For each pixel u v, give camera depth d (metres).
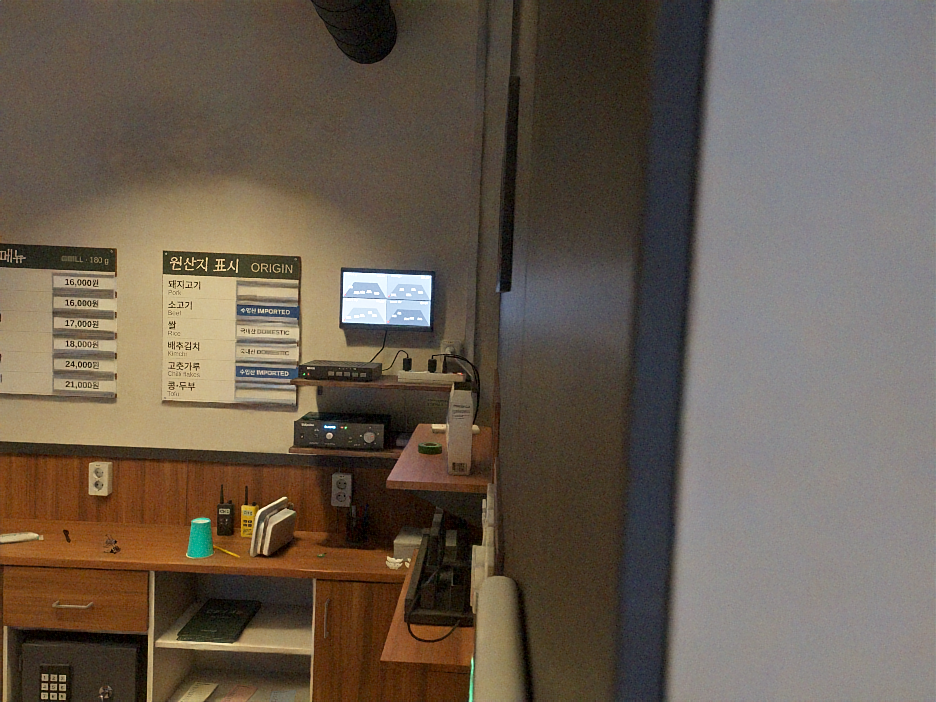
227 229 2.665
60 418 2.747
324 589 2.374
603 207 0.201
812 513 0.153
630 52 0.171
